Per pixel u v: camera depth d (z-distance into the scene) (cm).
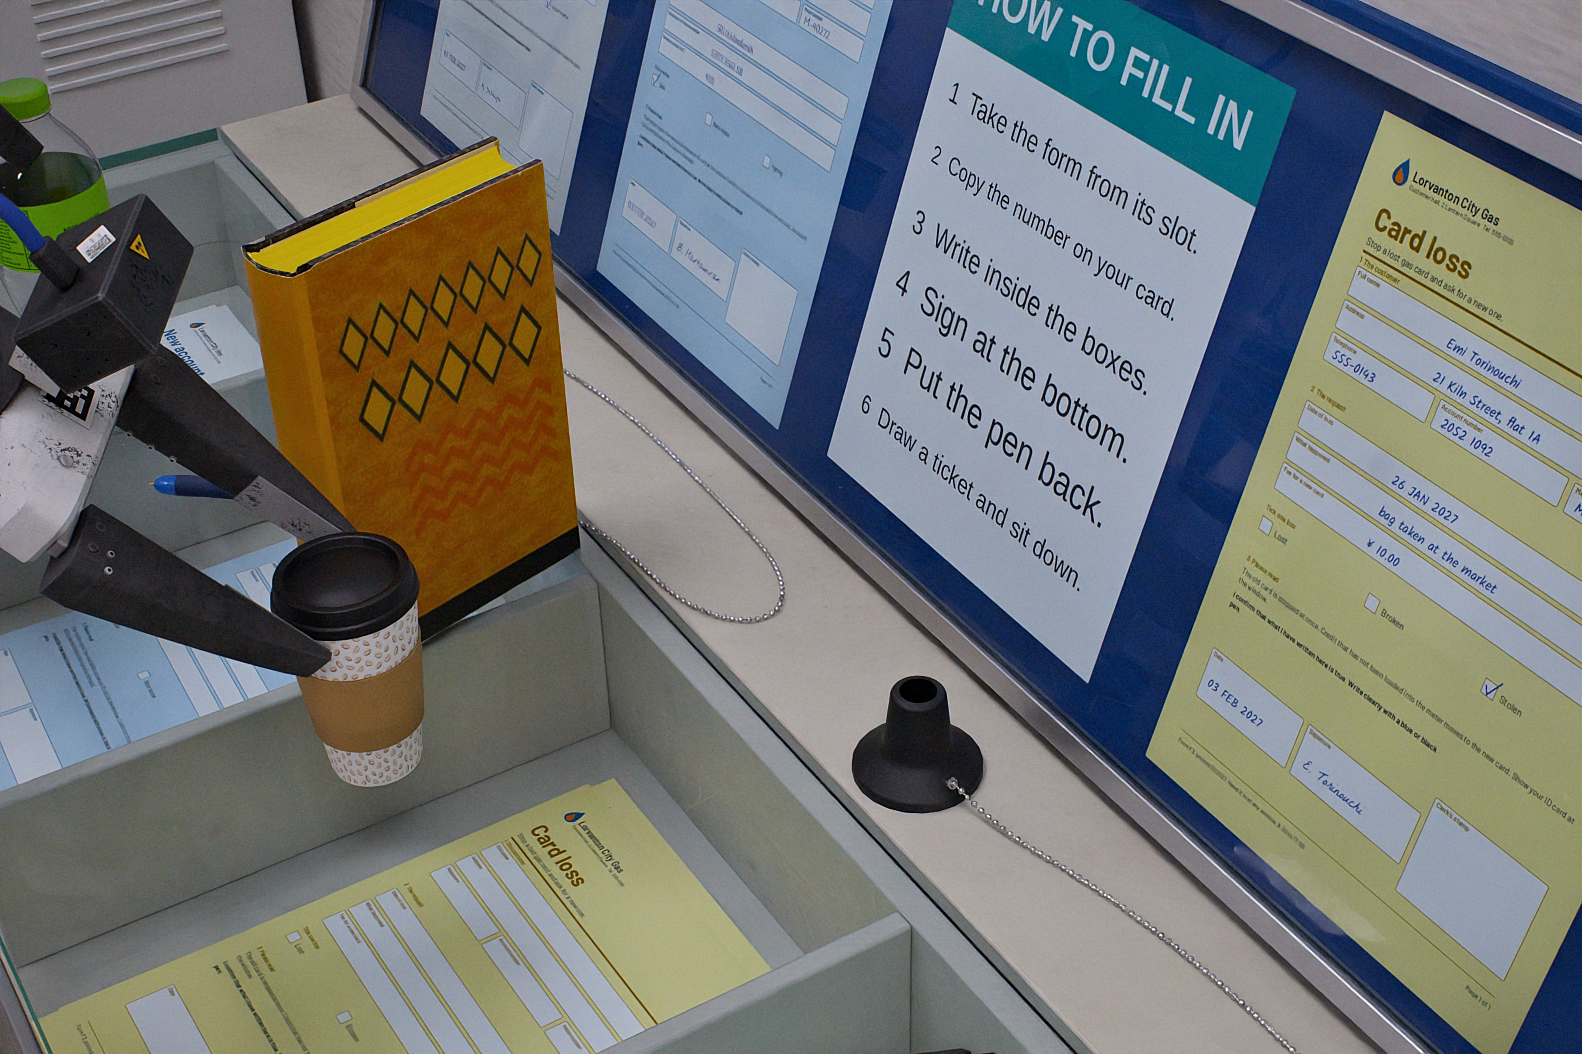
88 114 194.5
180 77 197.3
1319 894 90.0
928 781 99.6
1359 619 87.5
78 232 87.2
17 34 187.7
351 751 99.5
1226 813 94.0
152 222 86.4
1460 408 83.0
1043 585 102.7
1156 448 96.2
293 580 96.7
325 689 97.0
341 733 98.8
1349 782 88.4
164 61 195.6
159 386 95.1
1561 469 79.6
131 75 194.8
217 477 97.4
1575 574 79.3
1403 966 86.7
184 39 195.5
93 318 82.7
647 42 127.9
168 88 197.2
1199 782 95.2
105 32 191.7
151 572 89.5
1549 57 79.5
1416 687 85.4
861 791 100.7
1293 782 90.8
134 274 84.3
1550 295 79.5
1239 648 92.9
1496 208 81.2
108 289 82.5
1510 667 81.8
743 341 121.6
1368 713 87.4
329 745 99.9
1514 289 80.8
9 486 86.8
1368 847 87.8
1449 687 84.2
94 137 195.8
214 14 195.9
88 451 89.2
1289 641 90.6
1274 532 90.9
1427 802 85.3
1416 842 85.8
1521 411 80.8
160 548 90.6
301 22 205.0
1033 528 103.0
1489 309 81.7
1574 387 78.9
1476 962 83.8
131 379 95.4
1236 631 93.0
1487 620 82.6
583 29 133.6
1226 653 93.5
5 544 88.0
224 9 196.4
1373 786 87.4
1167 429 95.6
